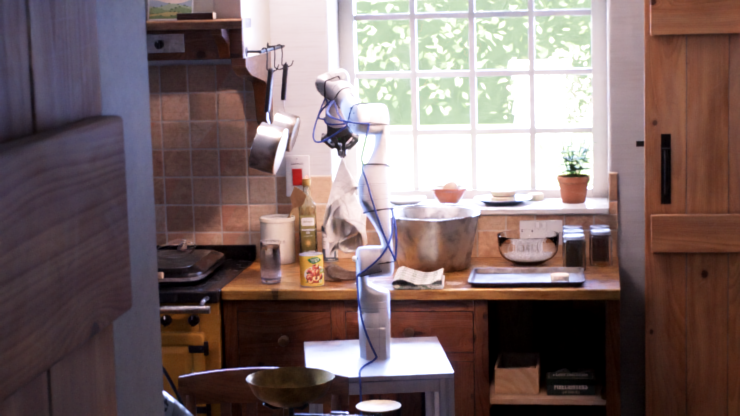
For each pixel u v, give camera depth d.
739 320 5.537
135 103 1.272
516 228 5.722
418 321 5.223
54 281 0.935
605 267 5.478
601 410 5.763
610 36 5.585
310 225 5.717
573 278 5.291
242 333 5.308
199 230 5.878
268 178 5.815
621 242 5.685
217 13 5.283
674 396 5.605
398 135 5.990
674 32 5.403
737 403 5.580
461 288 5.181
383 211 4.804
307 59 5.738
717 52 5.414
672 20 5.398
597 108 5.865
